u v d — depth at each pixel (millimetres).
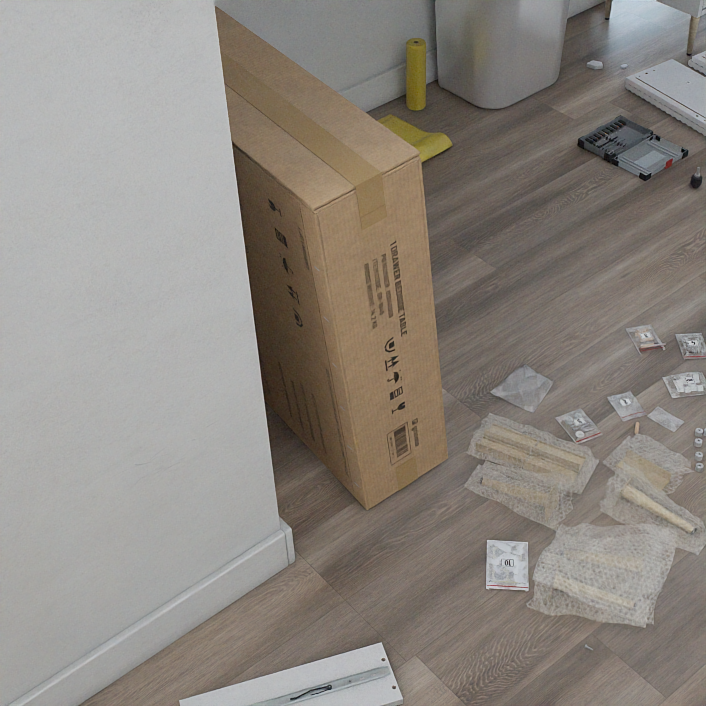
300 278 1909
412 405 2138
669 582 2095
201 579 2024
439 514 2230
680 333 2583
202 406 1789
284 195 1785
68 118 1369
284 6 2950
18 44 1279
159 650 2024
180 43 1416
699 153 3104
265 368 2348
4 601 1728
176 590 1993
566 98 3336
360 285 1870
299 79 1960
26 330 1491
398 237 1859
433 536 2192
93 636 1910
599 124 3228
